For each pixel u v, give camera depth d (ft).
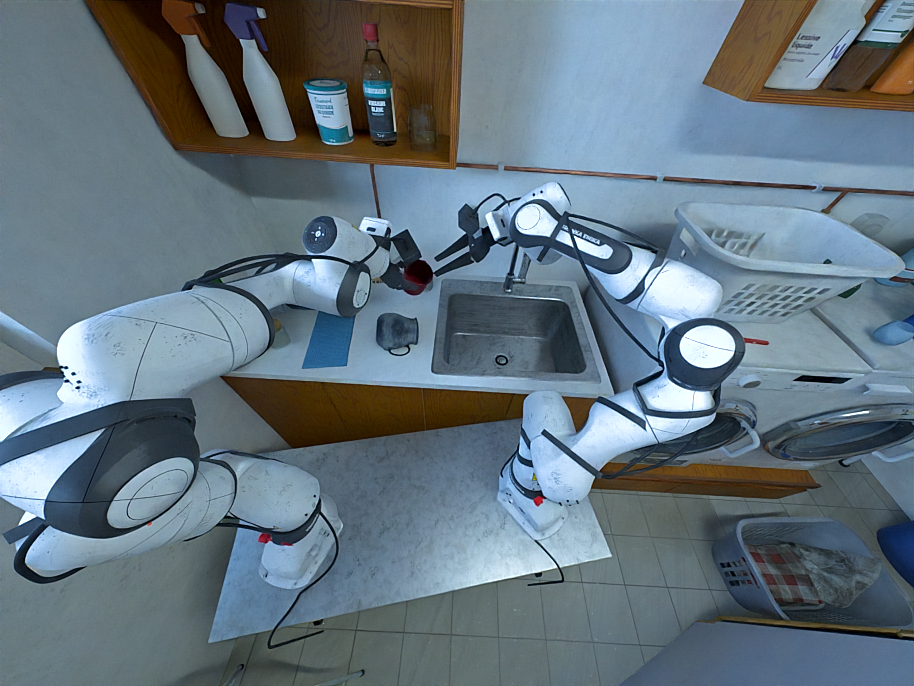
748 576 4.229
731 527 5.190
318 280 1.779
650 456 4.216
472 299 4.336
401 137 3.061
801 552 4.652
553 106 2.972
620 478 4.982
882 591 4.127
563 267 4.398
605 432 1.878
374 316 3.892
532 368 4.462
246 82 2.513
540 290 4.384
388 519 2.803
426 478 3.052
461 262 2.671
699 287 1.717
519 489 2.654
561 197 2.220
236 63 2.806
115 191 2.325
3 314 1.802
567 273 4.476
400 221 3.953
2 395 0.915
